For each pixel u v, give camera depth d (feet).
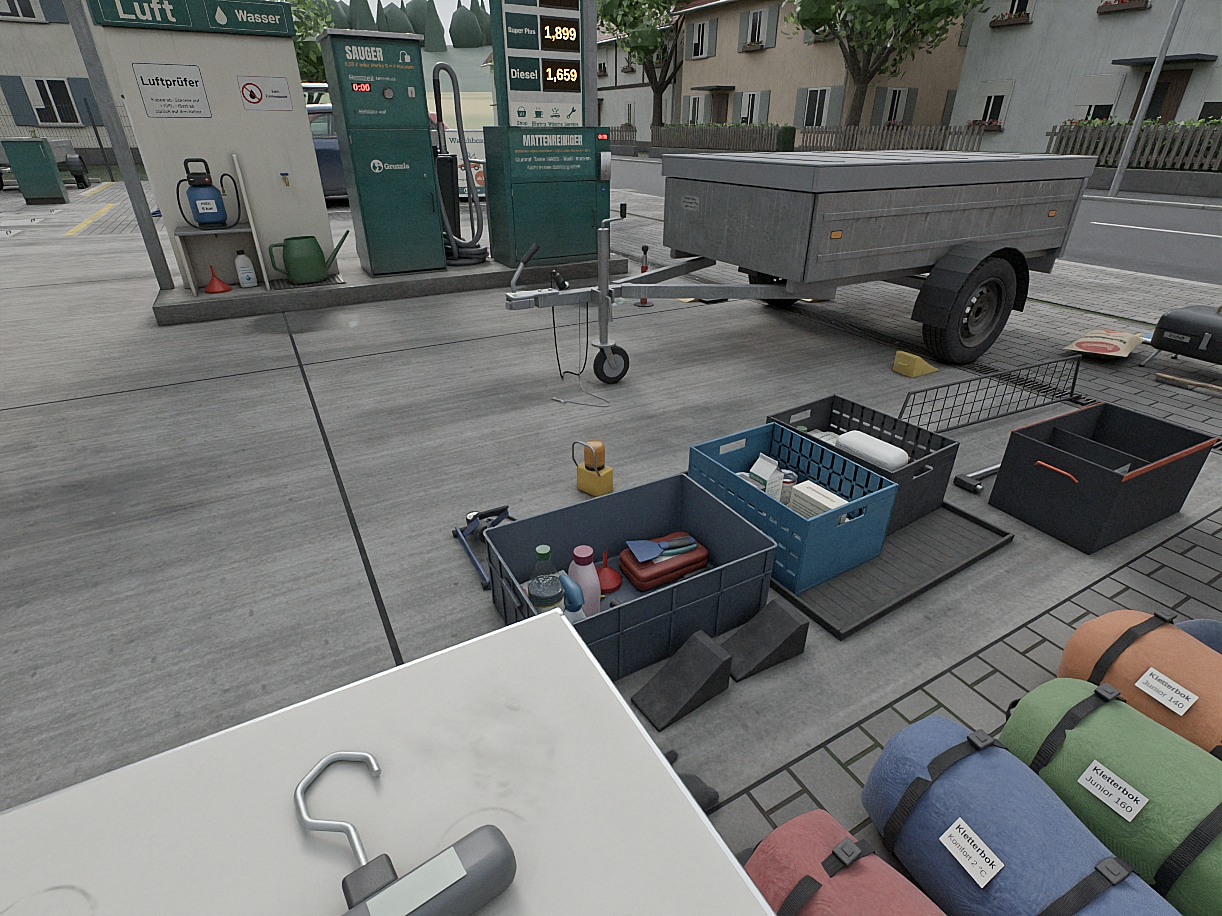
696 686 4.295
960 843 2.943
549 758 1.470
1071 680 3.672
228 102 12.992
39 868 1.248
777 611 4.808
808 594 5.417
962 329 10.431
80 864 1.255
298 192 14.243
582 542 5.607
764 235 9.354
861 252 9.211
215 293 13.568
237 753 1.479
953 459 6.382
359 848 1.240
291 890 1.214
